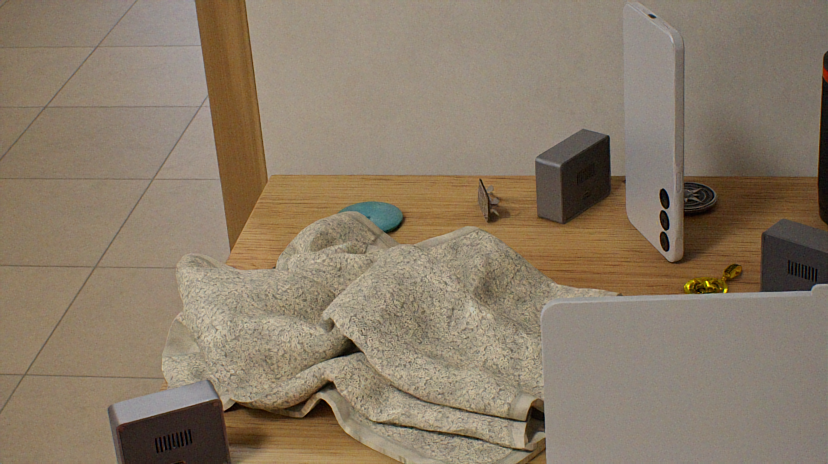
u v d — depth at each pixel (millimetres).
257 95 1279
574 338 737
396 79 1255
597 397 749
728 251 1121
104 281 2731
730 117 1228
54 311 2654
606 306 729
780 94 1214
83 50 3678
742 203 1181
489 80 1244
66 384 2459
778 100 1216
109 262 2788
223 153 1308
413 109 1265
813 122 1220
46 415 2389
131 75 3527
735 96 1220
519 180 1239
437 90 1254
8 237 2897
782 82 1209
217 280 1015
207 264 1088
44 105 3414
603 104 1239
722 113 1228
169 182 3047
